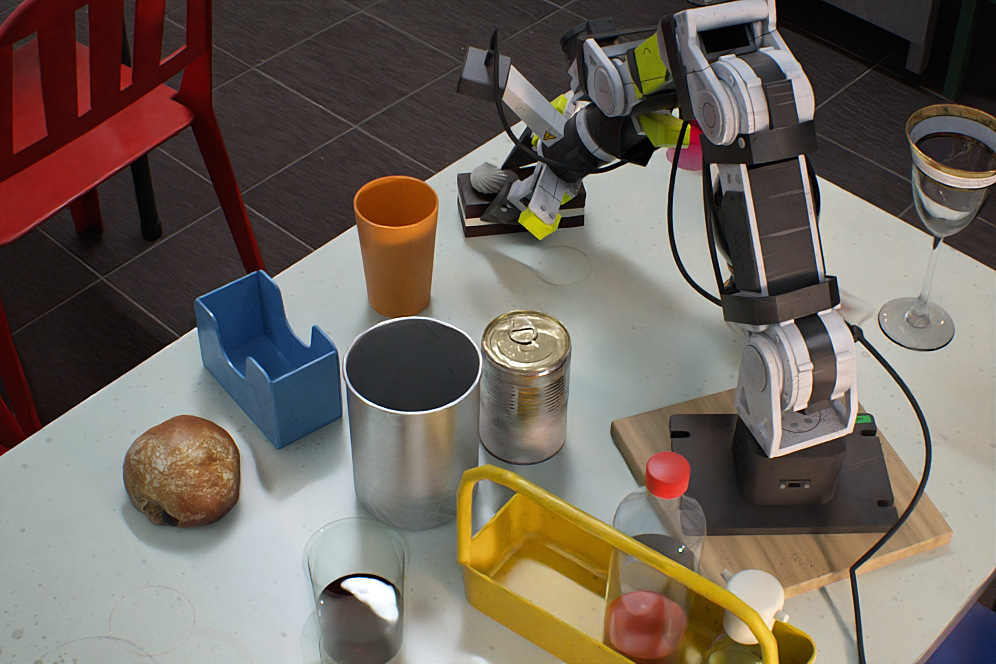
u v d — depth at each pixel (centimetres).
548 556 125.1
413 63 312.3
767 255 119.0
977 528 128.2
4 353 209.2
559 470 132.4
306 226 273.9
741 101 114.6
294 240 271.0
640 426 134.3
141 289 261.0
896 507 127.9
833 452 123.4
